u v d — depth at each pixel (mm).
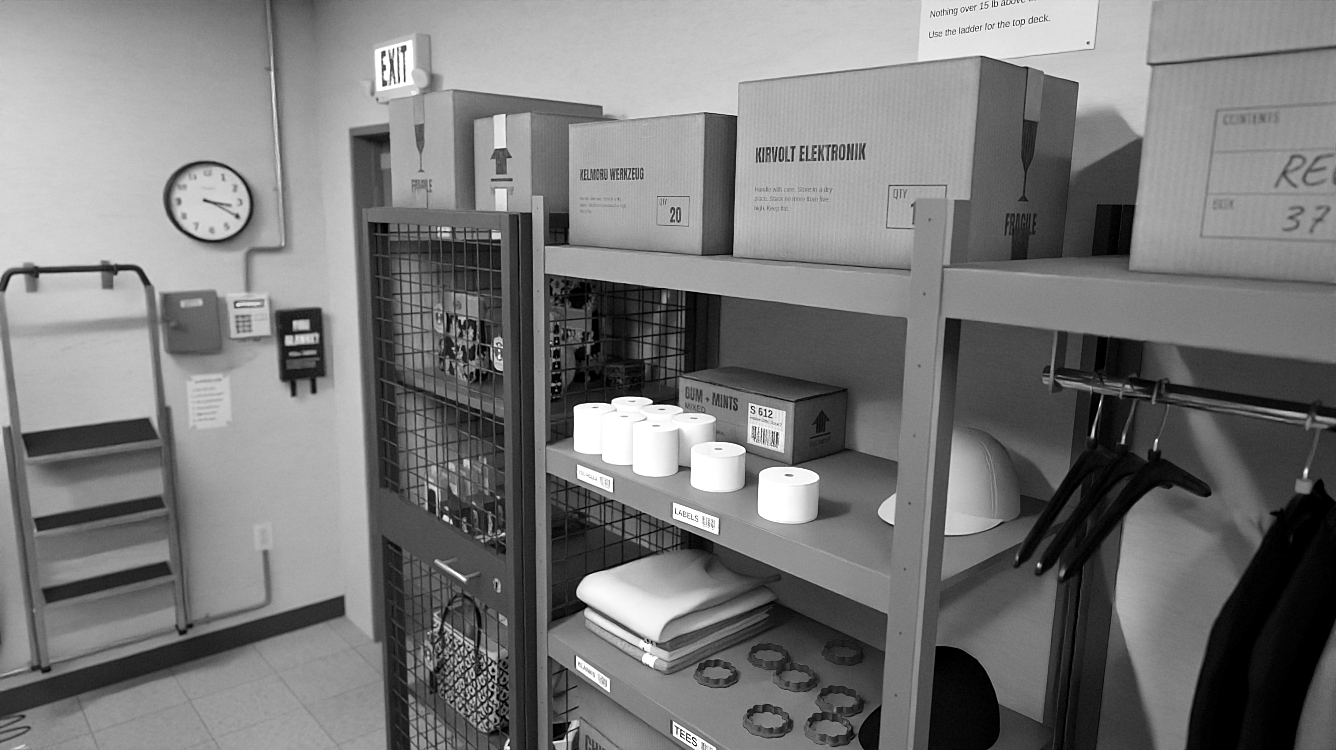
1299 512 898
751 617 1742
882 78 1134
